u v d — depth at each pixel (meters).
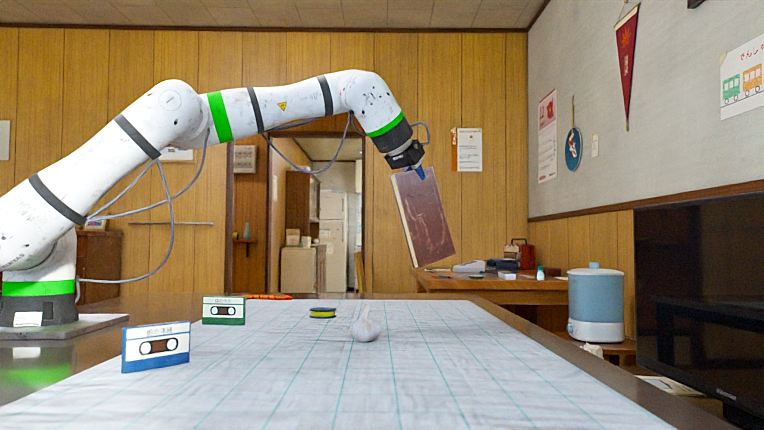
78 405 0.659
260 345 1.036
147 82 3.967
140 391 0.719
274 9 3.675
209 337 1.122
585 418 0.618
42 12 3.789
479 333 1.188
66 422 0.598
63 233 1.090
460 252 3.901
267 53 3.976
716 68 1.752
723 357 1.246
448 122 3.949
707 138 1.793
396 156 1.364
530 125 3.878
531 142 3.848
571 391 0.729
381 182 3.928
